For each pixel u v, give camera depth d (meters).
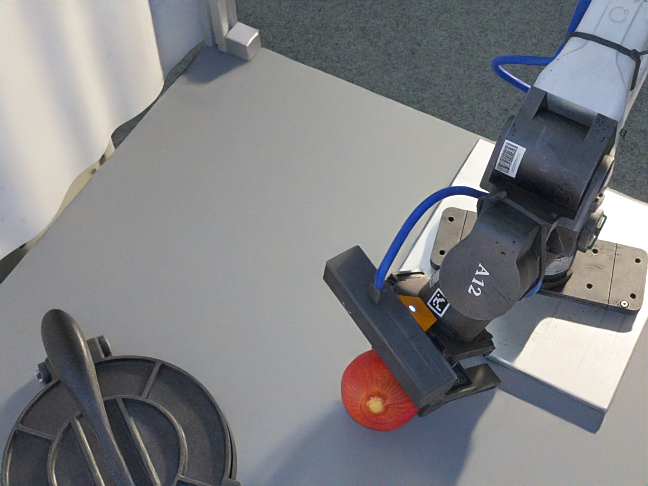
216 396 0.891
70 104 0.957
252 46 1.101
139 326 0.931
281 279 0.956
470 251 0.667
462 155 1.035
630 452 0.856
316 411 0.881
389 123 1.060
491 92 2.173
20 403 0.890
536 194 0.737
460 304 0.680
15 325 0.933
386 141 1.047
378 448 0.862
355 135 1.052
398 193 1.010
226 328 0.928
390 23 2.292
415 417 0.877
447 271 0.678
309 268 0.963
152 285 0.955
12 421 0.881
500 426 0.871
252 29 1.102
